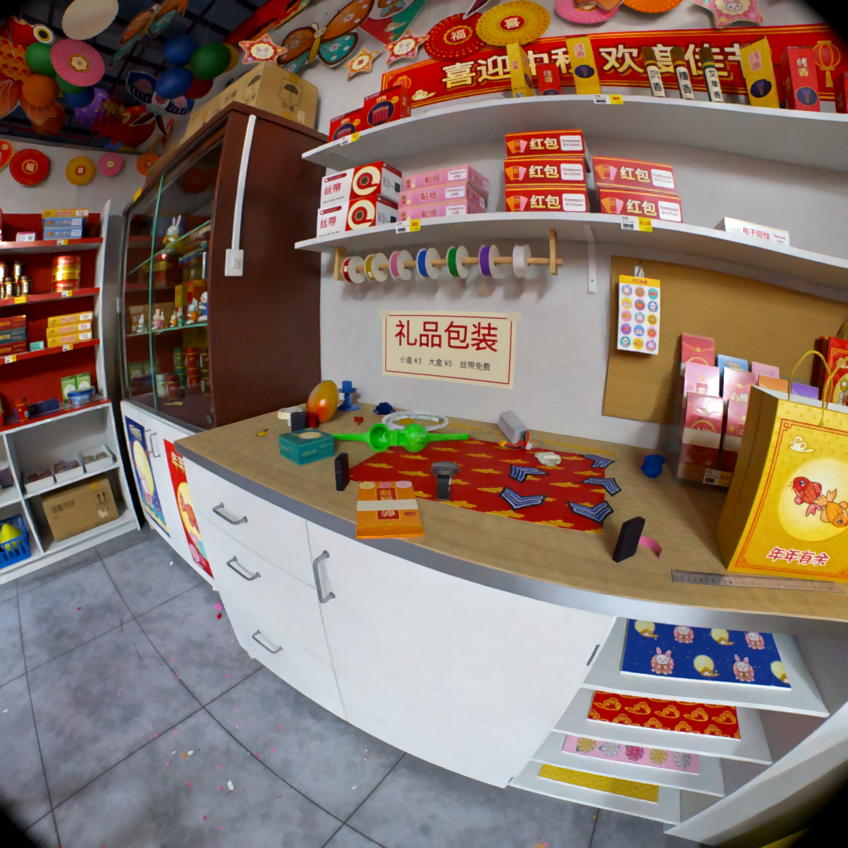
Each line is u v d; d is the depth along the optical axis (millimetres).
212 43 840
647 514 499
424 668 537
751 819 228
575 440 873
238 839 375
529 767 588
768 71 278
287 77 841
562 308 858
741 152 453
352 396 1263
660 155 596
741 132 386
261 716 800
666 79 488
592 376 857
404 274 937
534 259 759
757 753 246
